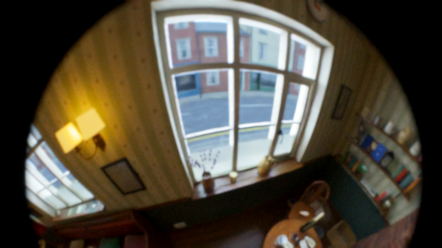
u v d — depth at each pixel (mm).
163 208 1119
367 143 793
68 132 246
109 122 430
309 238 862
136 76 349
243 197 1449
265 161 1091
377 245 530
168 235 1581
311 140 1109
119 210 922
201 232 1681
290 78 658
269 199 1795
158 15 203
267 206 1942
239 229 1702
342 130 1188
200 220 1550
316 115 877
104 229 912
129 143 571
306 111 932
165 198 1022
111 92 337
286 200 1990
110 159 571
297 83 717
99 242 1009
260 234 1627
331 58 441
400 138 347
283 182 1553
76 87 208
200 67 502
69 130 250
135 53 268
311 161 1404
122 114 442
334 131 1143
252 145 1105
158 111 524
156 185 880
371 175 855
